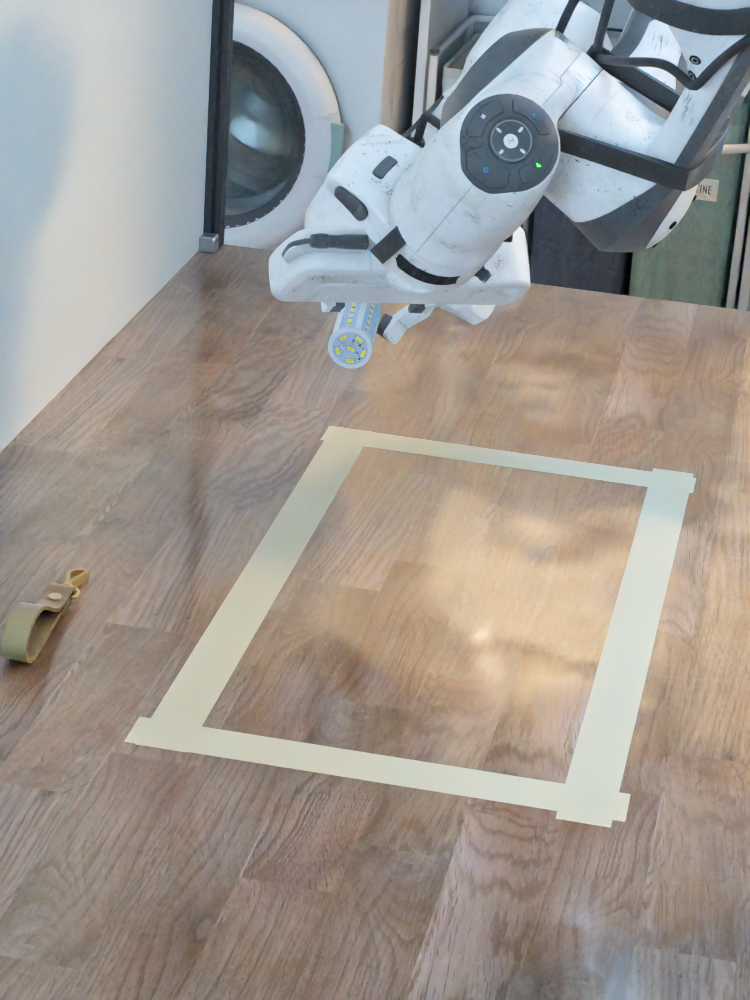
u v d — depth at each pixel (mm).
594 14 1915
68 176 2114
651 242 1669
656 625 1806
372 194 1693
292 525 1935
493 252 1684
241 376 2251
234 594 1807
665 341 2430
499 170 1569
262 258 2601
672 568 1906
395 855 1475
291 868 1453
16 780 1529
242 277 2534
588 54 1675
